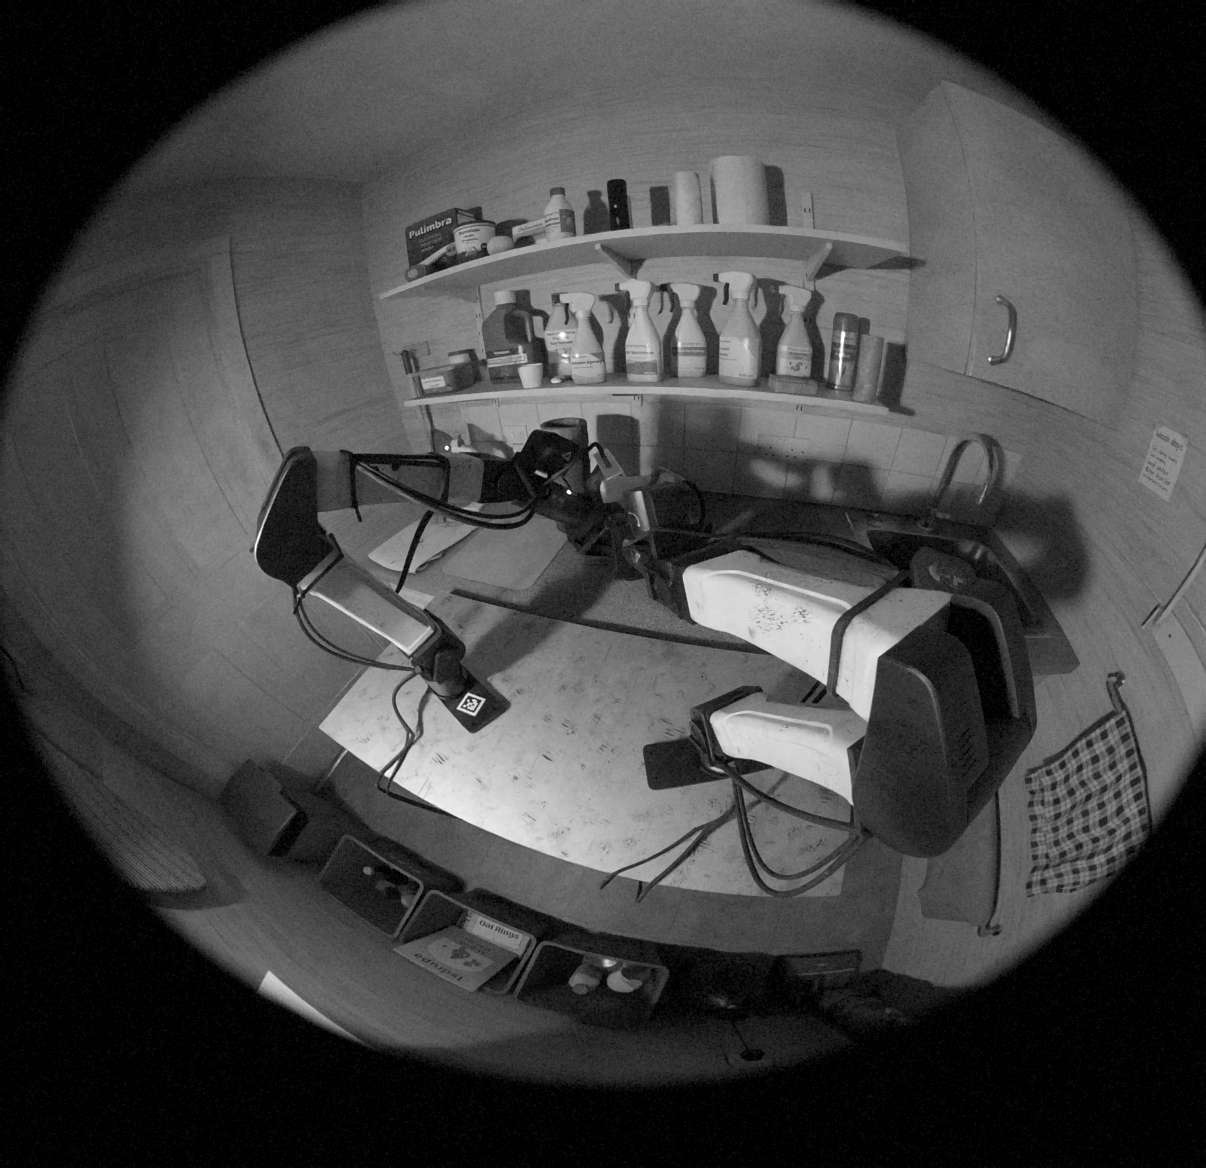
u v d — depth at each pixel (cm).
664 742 40.4
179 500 52.7
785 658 18.7
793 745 19.1
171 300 30.7
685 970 33.8
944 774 6.8
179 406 46.9
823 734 16.8
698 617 26.8
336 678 110.3
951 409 67.5
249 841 35.1
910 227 42.8
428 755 38.8
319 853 48.5
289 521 22.7
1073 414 40.1
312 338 79.1
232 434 66.2
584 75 29.8
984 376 38.5
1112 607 26.8
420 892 46.4
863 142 31.3
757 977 24.2
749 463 98.0
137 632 37.3
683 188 43.3
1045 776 24.2
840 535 83.8
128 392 29.6
